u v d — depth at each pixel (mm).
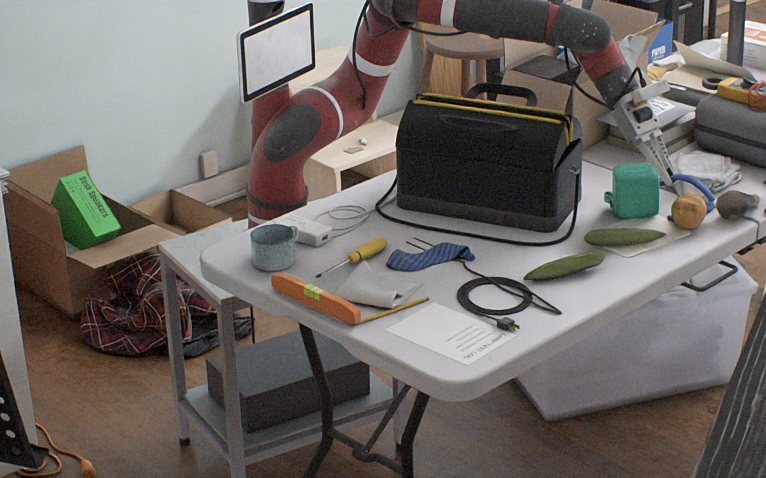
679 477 3892
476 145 3419
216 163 5285
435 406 4215
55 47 4766
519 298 3174
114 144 5021
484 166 3418
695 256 3312
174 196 5156
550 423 4126
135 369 4419
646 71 3918
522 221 3433
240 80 3522
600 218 3480
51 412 4232
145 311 4492
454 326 3083
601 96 3447
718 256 3369
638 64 3881
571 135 3428
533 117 3407
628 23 3939
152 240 4636
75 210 4640
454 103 3562
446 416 4170
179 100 5132
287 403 3873
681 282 3300
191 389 4035
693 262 3305
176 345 3954
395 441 4074
